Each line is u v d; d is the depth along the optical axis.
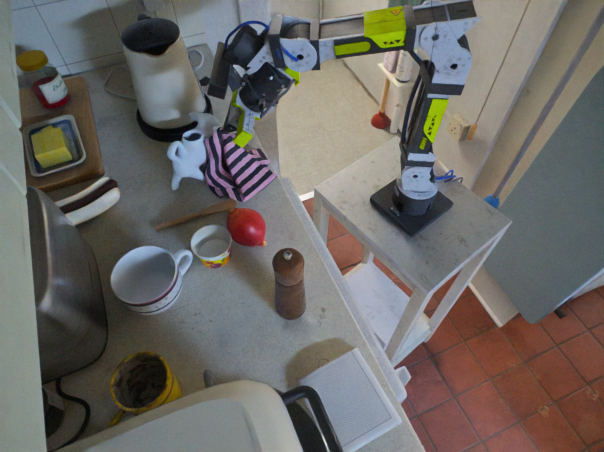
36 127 0.971
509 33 1.432
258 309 0.747
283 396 0.384
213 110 1.051
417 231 0.954
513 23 1.404
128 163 0.950
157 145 0.982
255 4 1.178
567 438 1.442
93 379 0.680
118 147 0.979
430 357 1.603
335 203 1.019
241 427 0.319
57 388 0.662
